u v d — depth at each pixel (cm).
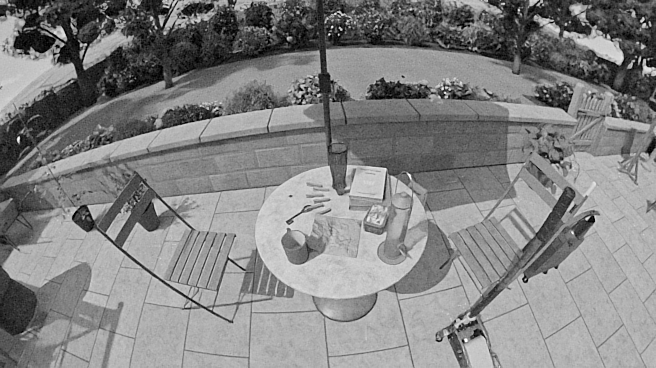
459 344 101.9
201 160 200.4
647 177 205.7
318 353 116.8
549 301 118.4
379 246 87.4
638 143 249.7
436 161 228.9
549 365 84.9
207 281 104.4
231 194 221.1
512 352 99.9
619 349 69.6
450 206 198.7
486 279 98.9
